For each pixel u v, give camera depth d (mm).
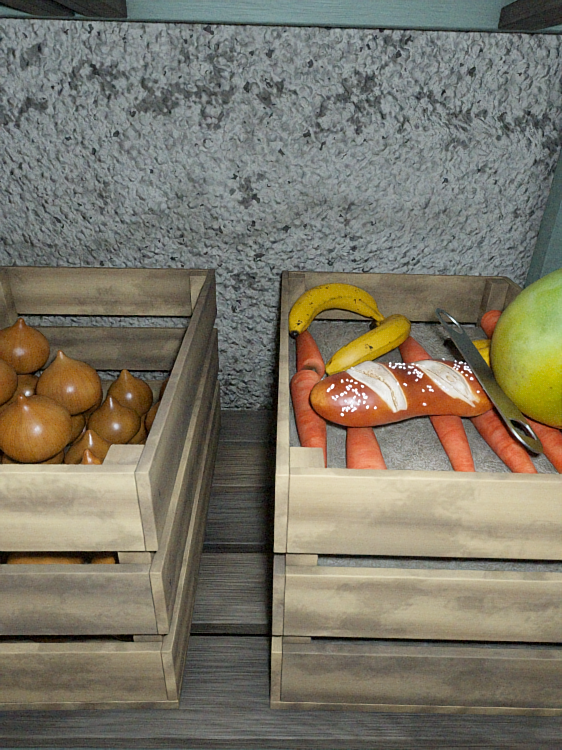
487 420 465
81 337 761
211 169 740
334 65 684
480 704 439
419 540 346
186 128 712
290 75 689
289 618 387
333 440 469
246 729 432
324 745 433
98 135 717
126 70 685
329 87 696
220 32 665
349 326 717
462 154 733
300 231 785
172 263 811
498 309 716
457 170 742
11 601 373
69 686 426
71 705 439
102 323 860
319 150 729
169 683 427
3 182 747
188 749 444
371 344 567
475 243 795
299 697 437
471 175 745
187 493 483
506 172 743
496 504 329
